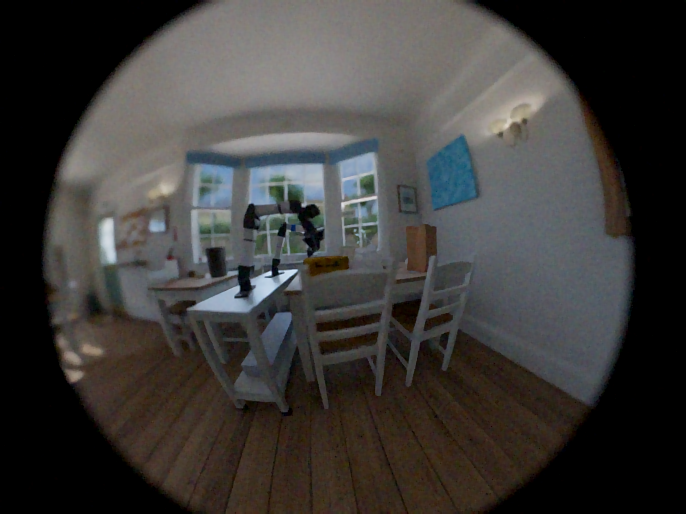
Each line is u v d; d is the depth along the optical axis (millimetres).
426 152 1235
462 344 835
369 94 881
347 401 569
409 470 183
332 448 316
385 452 280
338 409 521
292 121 1142
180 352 691
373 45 383
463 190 897
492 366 527
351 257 1089
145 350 548
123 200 723
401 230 1536
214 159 1170
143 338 665
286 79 657
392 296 490
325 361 519
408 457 236
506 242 632
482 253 841
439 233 1315
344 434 385
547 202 317
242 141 1115
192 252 1192
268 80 625
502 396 316
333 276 424
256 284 733
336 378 742
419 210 1554
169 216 1002
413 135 1342
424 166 1334
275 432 366
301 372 789
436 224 1342
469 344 807
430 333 609
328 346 567
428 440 283
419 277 726
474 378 509
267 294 554
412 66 508
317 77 683
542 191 330
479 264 875
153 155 774
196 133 883
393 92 824
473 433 229
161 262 1032
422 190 1468
